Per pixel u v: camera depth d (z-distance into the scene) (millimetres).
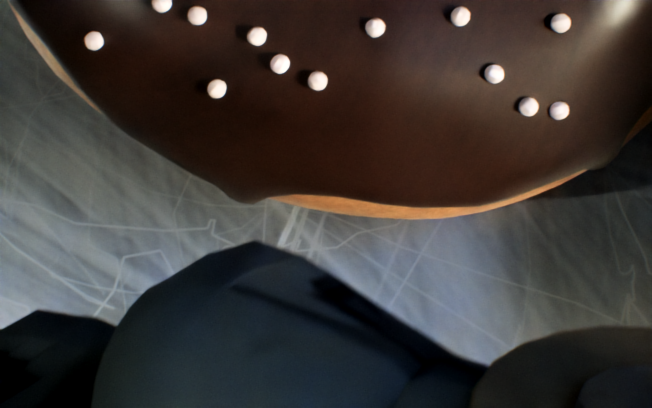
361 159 218
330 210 230
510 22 213
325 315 78
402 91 213
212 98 217
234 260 83
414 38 213
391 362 76
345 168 219
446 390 74
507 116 216
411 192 220
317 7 213
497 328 252
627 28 215
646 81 220
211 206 254
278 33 214
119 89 221
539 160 220
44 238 254
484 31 213
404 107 214
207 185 254
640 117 225
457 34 213
